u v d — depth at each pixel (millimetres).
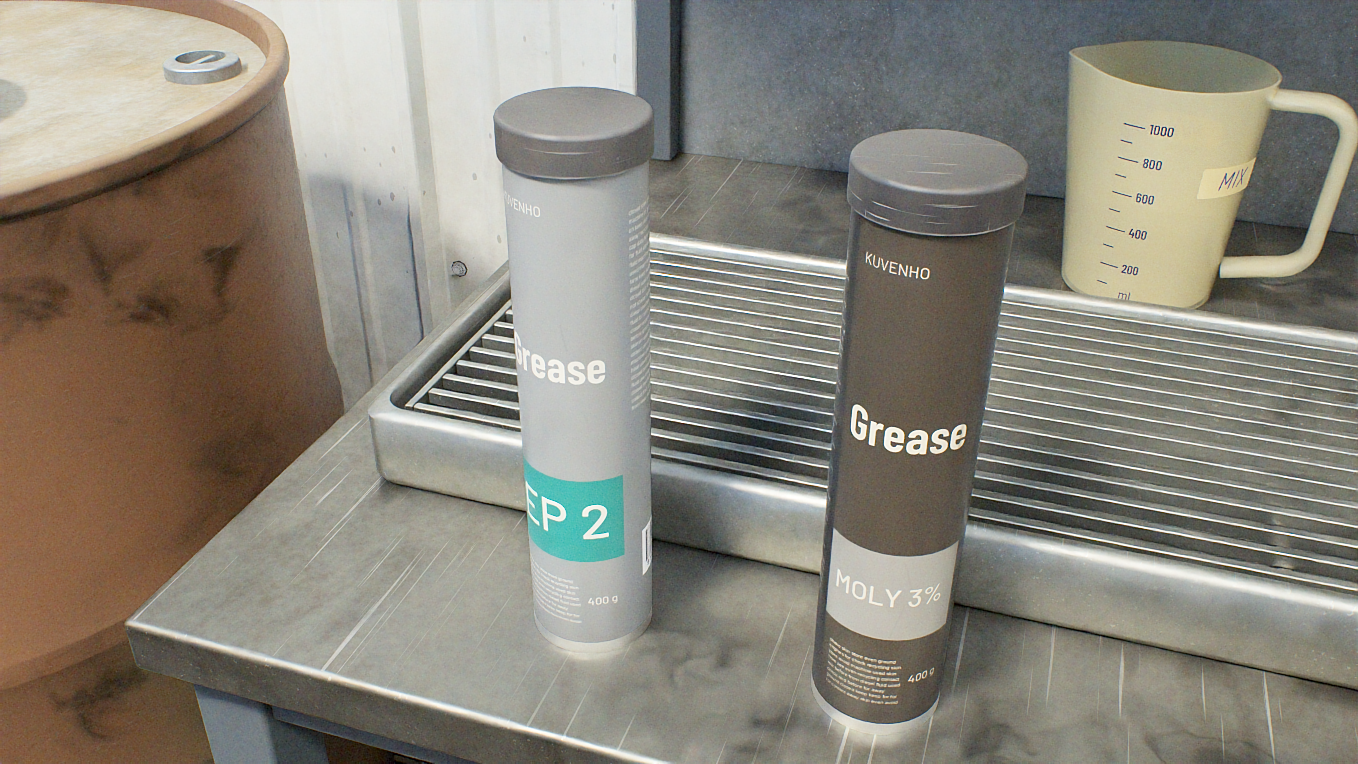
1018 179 380
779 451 606
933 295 391
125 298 711
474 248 1244
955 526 447
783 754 484
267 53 885
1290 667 516
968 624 549
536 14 1094
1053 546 527
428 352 668
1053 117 947
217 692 586
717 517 576
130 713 815
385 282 1303
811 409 626
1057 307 725
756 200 971
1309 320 800
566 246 432
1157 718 501
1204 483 575
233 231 779
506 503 616
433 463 618
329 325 1357
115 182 676
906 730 494
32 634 744
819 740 490
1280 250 894
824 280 763
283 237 850
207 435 793
